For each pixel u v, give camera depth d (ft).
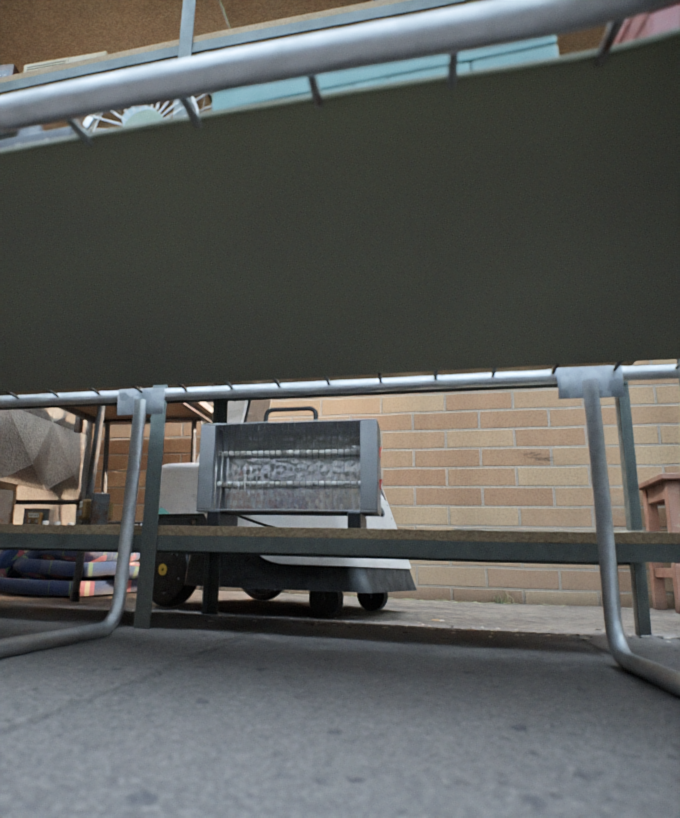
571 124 1.299
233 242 1.829
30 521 4.591
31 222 1.753
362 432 3.469
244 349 2.730
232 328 2.491
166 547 3.468
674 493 6.162
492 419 7.812
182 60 1.163
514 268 1.938
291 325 2.441
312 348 2.692
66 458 8.697
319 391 3.203
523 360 2.776
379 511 3.487
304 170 1.488
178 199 1.622
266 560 4.538
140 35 5.397
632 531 2.978
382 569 4.732
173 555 5.058
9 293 2.231
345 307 2.259
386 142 1.381
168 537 3.479
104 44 5.501
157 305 2.293
